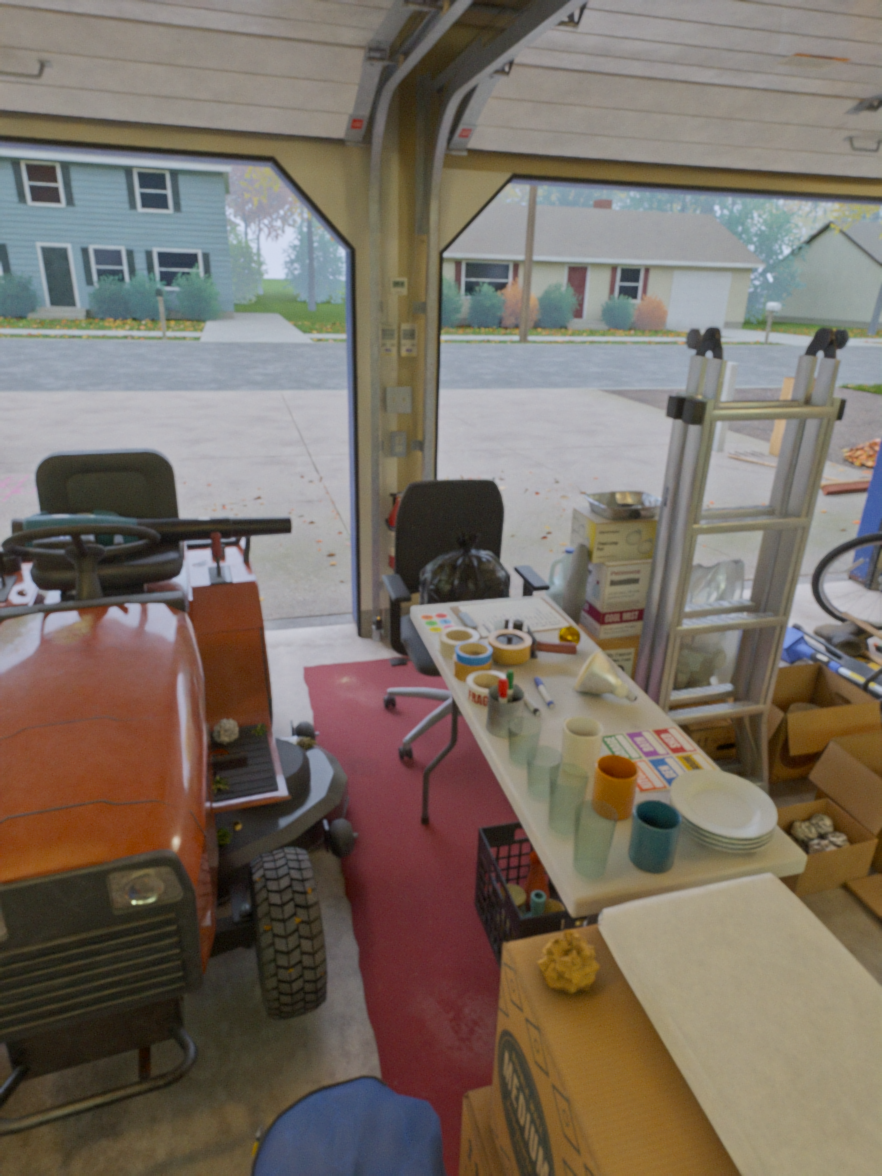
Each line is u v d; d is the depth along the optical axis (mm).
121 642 1665
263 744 2267
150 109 2556
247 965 1964
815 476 2045
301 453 7623
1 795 1272
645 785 1509
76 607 1777
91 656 1591
